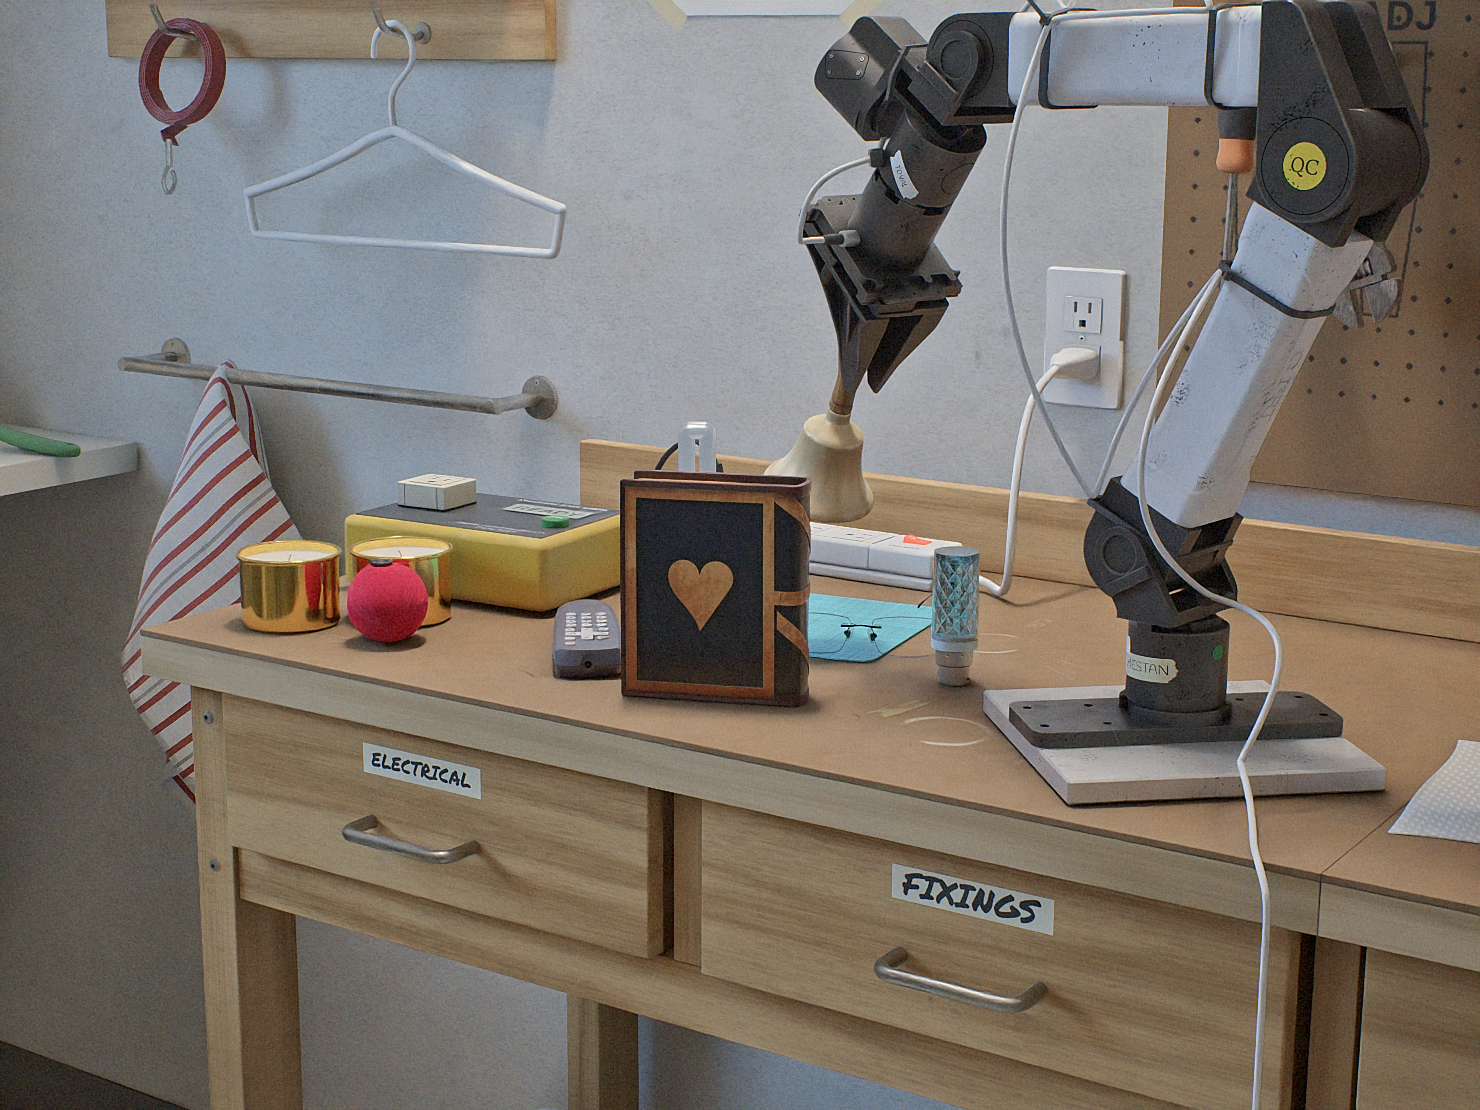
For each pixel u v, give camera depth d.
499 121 2.195
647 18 2.079
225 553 2.352
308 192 2.352
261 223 2.397
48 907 2.805
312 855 1.700
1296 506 1.813
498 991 2.400
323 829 1.689
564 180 2.164
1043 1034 1.369
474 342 2.262
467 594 1.802
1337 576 1.764
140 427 2.558
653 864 1.524
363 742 1.649
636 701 1.550
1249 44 1.298
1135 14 1.338
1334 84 1.259
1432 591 1.725
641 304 2.139
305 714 1.678
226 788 1.759
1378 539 1.742
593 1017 2.209
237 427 2.344
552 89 2.153
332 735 1.666
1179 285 1.810
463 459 2.297
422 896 1.643
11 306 2.646
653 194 2.109
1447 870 1.237
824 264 1.578
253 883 1.768
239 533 2.347
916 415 1.993
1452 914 1.194
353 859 1.676
